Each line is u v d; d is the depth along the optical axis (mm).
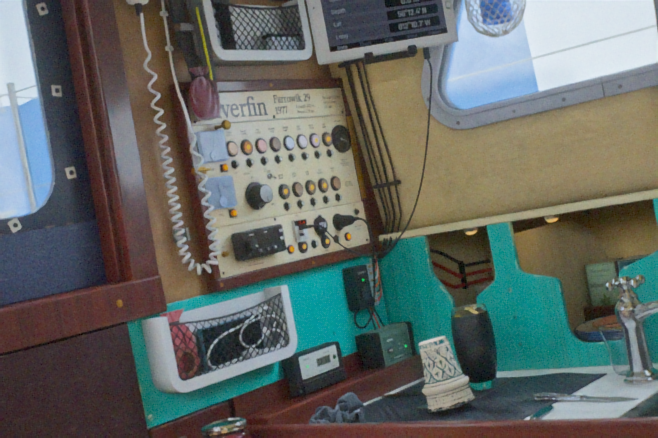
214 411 1689
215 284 1722
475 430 1417
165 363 1582
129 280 1603
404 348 2032
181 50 1769
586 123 1789
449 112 1938
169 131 1722
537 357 1894
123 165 1612
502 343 1936
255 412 1755
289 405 1760
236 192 1798
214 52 1769
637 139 1744
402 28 1712
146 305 1603
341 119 2055
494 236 1919
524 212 1873
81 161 1618
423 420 1638
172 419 1631
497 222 1910
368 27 1703
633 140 1749
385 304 2097
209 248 1723
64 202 1582
